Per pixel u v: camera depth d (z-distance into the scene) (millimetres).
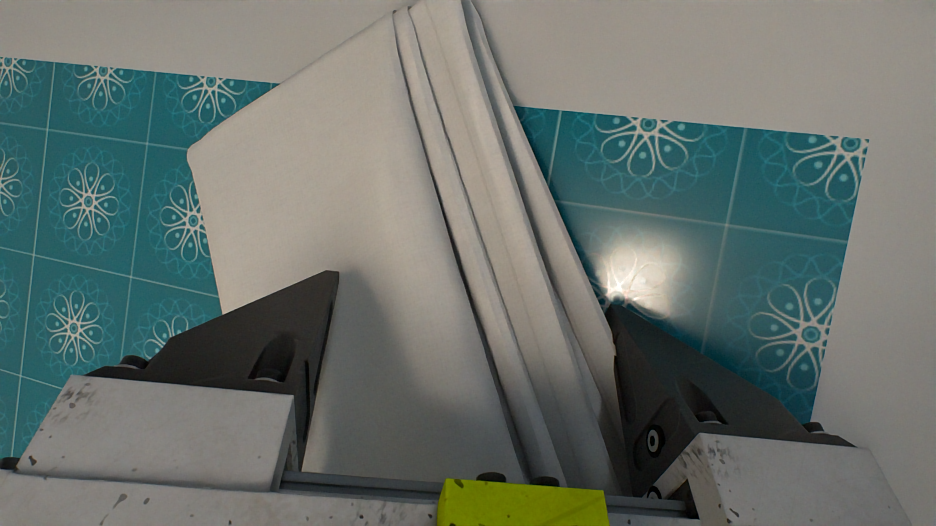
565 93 214
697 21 200
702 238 201
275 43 250
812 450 128
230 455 104
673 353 162
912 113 183
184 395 111
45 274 291
